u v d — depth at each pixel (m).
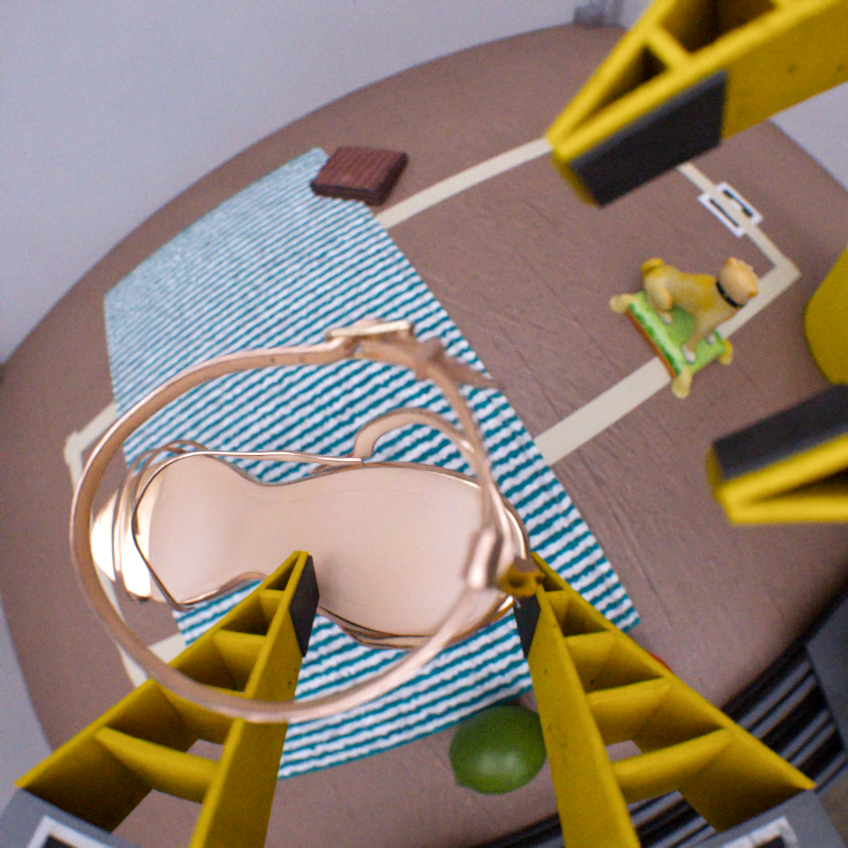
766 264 0.304
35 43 0.186
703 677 0.222
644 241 0.329
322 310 0.353
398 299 0.343
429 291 0.341
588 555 0.264
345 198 0.387
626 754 0.215
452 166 0.387
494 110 0.409
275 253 0.383
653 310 0.292
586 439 0.291
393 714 0.250
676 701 0.056
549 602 0.088
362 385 0.326
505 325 0.326
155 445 0.344
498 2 0.405
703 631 0.233
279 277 0.372
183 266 0.406
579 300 0.322
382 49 0.422
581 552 0.265
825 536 0.229
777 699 0.179
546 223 0.349
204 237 0.413
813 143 0.318
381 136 0.420
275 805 0.236
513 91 0.418
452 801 0.224
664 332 0.285
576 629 0.086
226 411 0.340
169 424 0.348
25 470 0.379
